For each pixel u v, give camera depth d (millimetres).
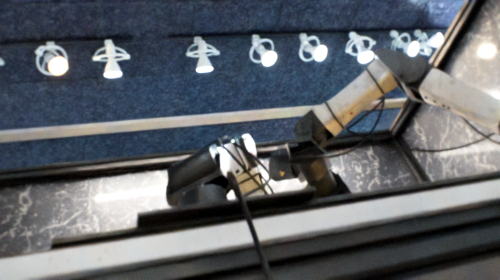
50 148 3870
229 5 3369
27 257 452
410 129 2009
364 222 555
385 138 2046
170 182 667
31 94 3434
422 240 579
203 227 511
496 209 619
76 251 465
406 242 573
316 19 3692
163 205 1662
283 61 3917
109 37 3274
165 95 3813
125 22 3228
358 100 1107
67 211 1578
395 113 4903
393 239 565
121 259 469
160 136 4146
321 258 537
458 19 1674
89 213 1588
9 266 443
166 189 665
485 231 592
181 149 4349
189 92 3867
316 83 4227
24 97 3437
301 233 529
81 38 3221
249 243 509
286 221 534
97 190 1651
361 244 548
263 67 3896
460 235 580
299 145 1132
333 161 1945
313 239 537
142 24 3277
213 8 3350
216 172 637
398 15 3909
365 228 561
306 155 1108
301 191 561
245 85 3988
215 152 694
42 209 1565
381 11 3827
